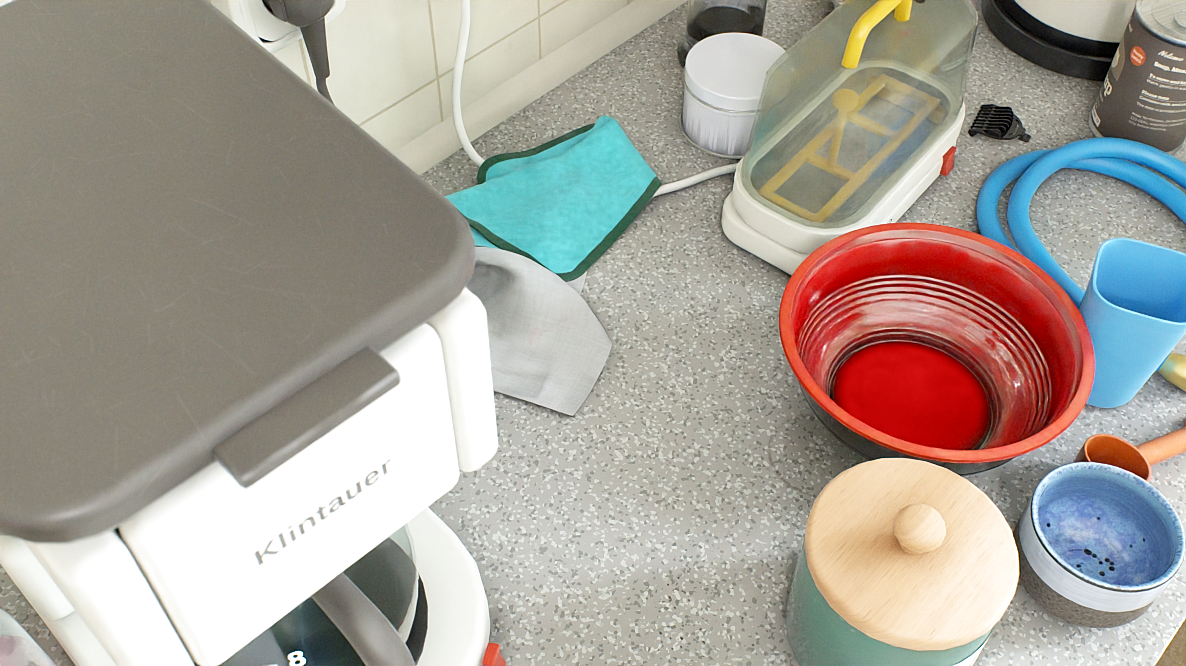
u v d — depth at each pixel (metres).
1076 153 0.896
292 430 0.360
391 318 0.385
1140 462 0.718
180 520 0.371
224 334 0.376
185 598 0.395
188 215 0.411
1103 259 0.740
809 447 0.749
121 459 0.345
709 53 0.916
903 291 0.800
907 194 0.863
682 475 0.734
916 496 0.612
